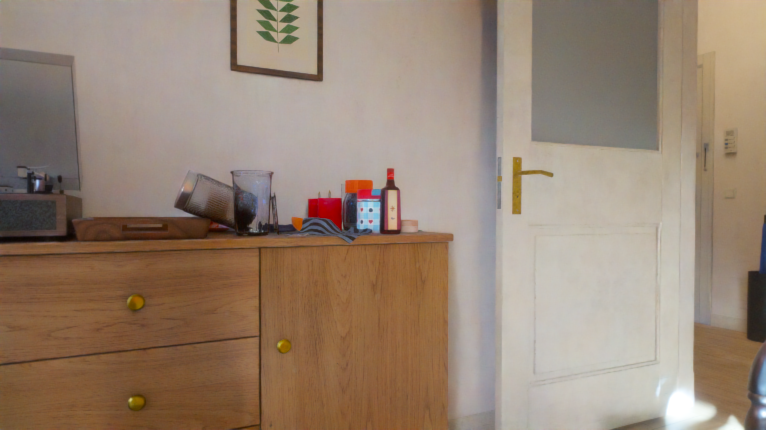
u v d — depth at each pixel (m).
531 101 1.881
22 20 1.320
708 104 3.980
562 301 1.947
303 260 1.219
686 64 2.275
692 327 2.329
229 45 1.556
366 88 1.766
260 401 1.183
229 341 1.144
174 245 1.078
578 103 1.979
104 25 1.404
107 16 1.407
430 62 1.881
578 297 1.981
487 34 1.997
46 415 0.990
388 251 1.322
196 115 1.516
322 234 1.304
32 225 0.988
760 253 3.672
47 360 0.989
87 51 1.387
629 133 2.100
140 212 1.453
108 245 1.022
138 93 1.445
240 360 1.156
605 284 2.041
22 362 0.975
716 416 2.224
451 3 1.918
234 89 1.565
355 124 1.749
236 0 1.547
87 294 1.017
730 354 3.183
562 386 1.947
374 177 1.785
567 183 1.939
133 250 1.043
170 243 1.074
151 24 1.457
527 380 1.879
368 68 1.768
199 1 1.514
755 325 3.495
